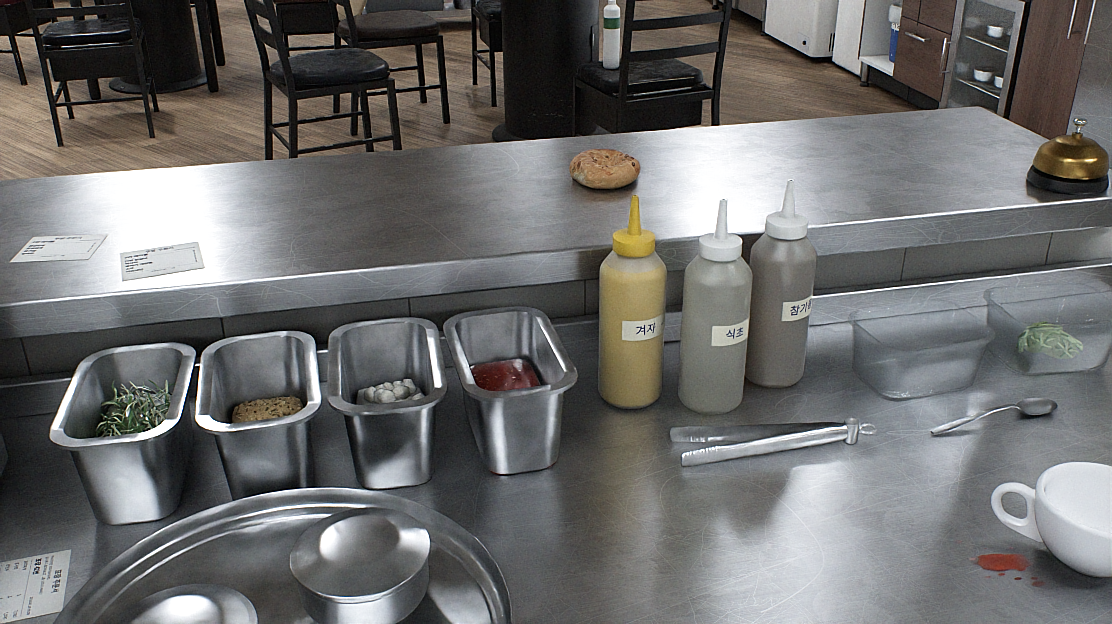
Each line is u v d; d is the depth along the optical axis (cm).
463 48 630.0
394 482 97.4
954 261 129.1
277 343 104.4
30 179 131.3
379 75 402.9
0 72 588.8
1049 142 125.4
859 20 547.4
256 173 132.5
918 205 120.5
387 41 465.9
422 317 116.9
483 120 496.8
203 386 95.7
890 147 139.4
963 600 84.2
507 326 109.1
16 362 109.1
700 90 392.4
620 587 86.0
